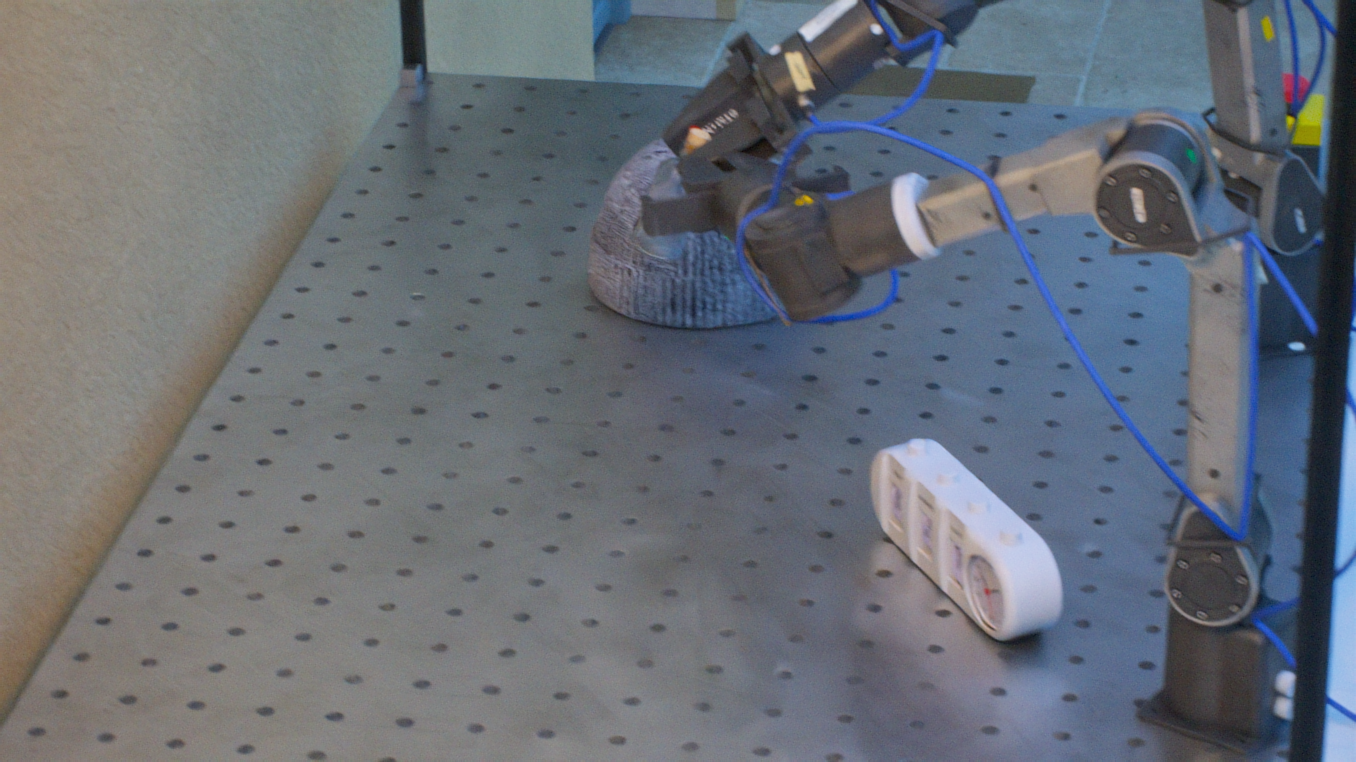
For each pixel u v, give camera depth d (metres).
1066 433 3.067
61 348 3.050
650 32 5.778
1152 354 3.185
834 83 2.850
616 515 2.967
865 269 2.604
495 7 4.346
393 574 2.896
